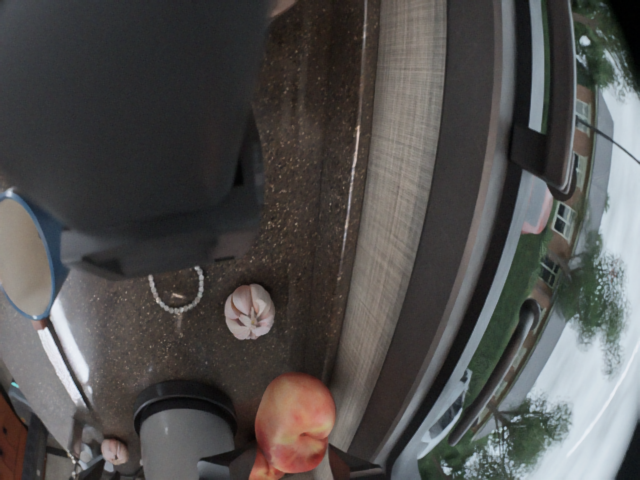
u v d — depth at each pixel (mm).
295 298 304
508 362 114
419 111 145
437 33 113
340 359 288
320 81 215
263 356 320
